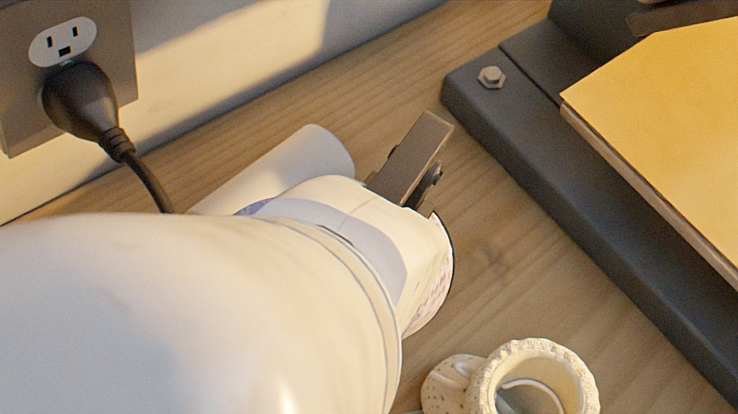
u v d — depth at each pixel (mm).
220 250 165
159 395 144
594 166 813
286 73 817
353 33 849
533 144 809
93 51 570
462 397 649
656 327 780
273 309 161
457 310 742
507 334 742
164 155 751
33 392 142
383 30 881
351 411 186
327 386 167
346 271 244
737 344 751
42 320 144
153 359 146
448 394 655
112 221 159
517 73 848
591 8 851
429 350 718
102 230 155
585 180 802
